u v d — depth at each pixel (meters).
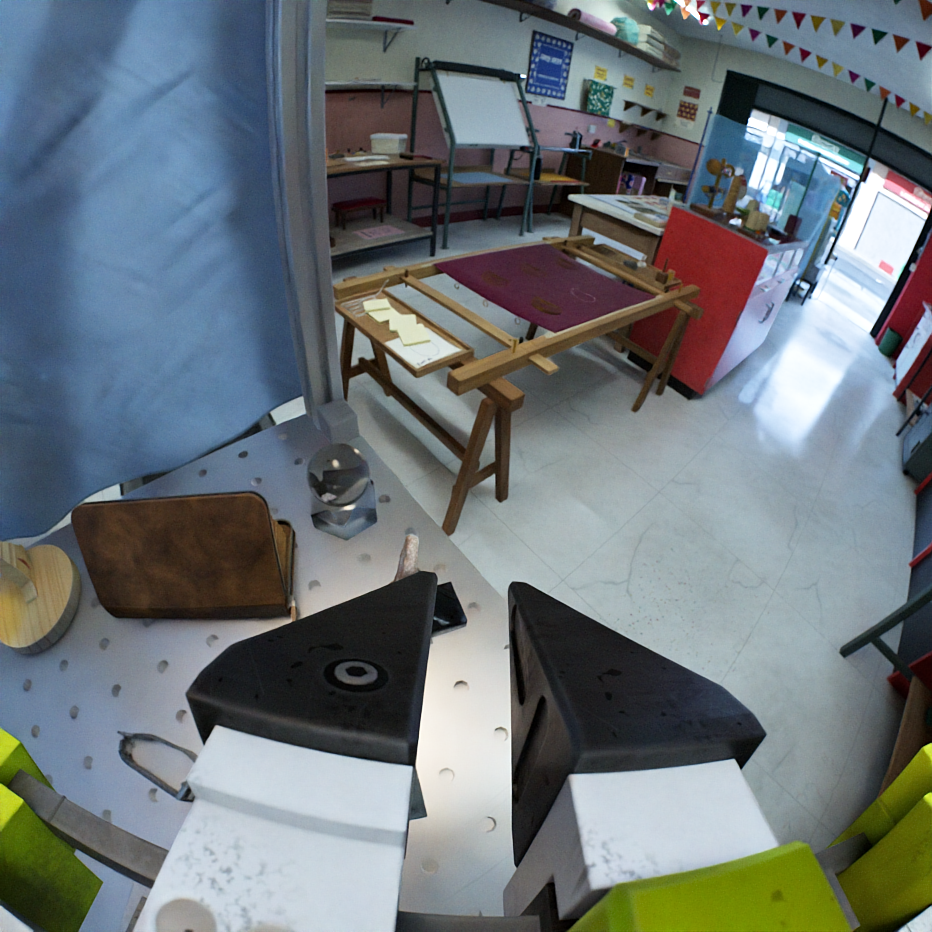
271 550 0.323
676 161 4.656
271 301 0.444
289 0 0.191
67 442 0.354
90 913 0.136
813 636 1.219
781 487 1.735
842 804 0.786
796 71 2.768
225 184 0.324
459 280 1.421
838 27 1.259
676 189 4.781
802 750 0.939
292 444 0.499
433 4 2.103
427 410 1.841
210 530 0.308
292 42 0.220
